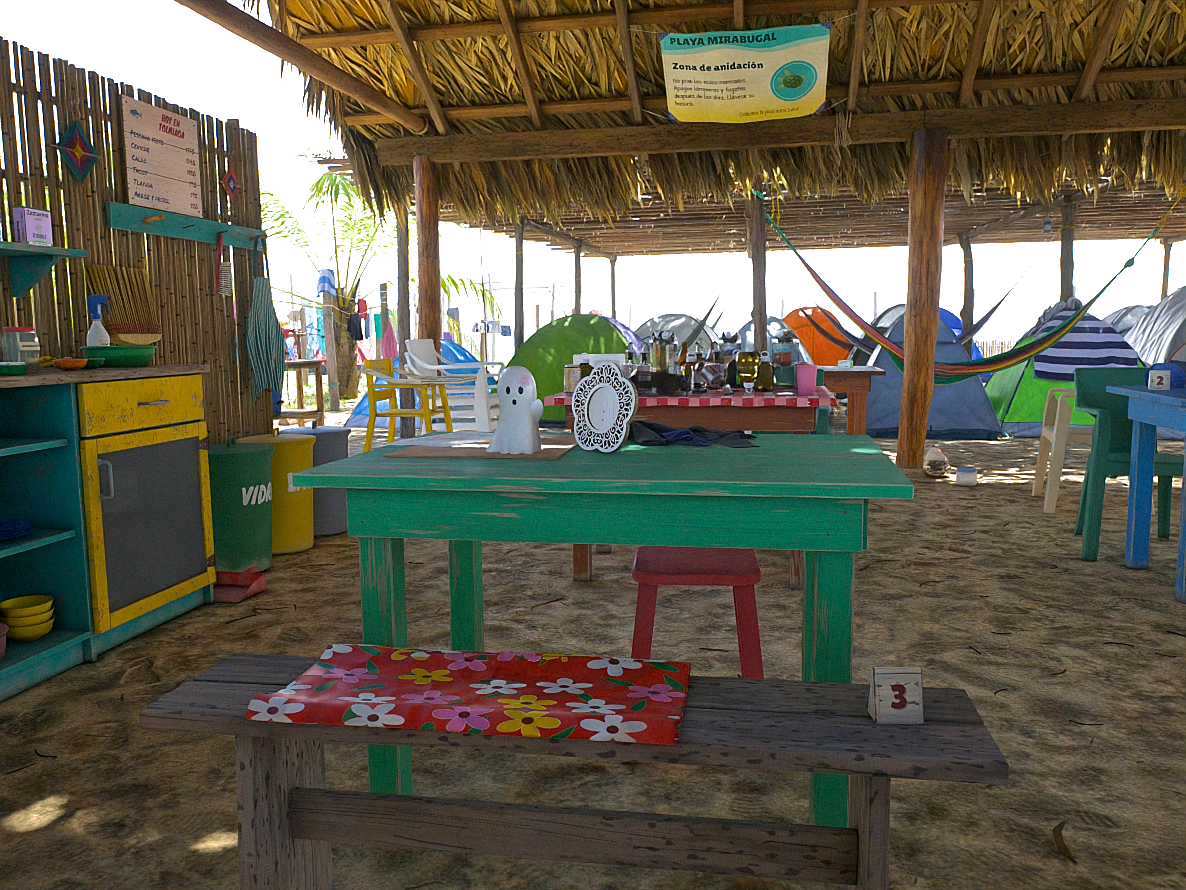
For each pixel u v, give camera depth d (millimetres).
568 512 1734
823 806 1734
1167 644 3016
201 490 3491
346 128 7249
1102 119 6211
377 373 5328
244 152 4627
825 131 6536
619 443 1963
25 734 2436
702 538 1694
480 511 1765
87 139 3534
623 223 13770
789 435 2286
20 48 3243
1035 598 3540
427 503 1783
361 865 1820
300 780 1599
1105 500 5522
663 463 1833
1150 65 6122
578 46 6379
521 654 1608
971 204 12223
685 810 2011
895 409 8753
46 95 3369
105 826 1982
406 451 2031
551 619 3361
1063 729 2401
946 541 4506
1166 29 5896
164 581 3291
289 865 1564
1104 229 16110
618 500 1714
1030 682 2708
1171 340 10381
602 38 6309
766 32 5906
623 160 7214
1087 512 4104
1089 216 13857
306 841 1623
